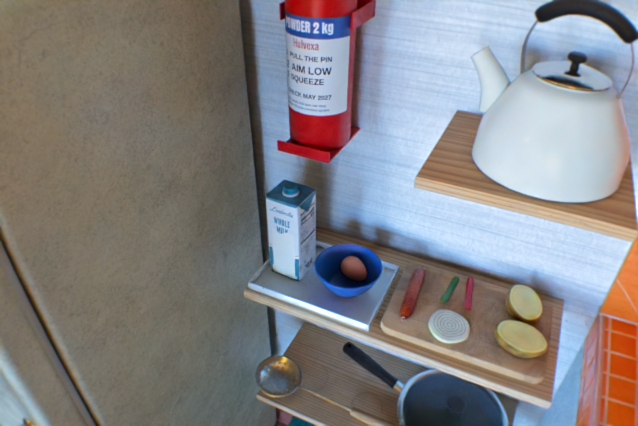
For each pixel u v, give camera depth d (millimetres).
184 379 979
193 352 983
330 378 1183
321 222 1091
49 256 596
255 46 911
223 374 1137
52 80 532
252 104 989
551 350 831
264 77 940
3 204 516
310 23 700
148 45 653
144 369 845
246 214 1026
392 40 795
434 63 786
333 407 1121
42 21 495
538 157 573
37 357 614
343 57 742
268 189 1104
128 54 625
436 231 969
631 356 818
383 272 978
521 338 794
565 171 568
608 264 850
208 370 1063
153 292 810
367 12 750
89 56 570
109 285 709
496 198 606
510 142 592
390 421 1096
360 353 1154
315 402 1131
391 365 1217
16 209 534
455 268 996
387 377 1126
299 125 809
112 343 749
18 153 517
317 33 707
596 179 573
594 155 559
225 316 1067
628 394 755
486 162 632
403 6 758
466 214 918
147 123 692
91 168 621
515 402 1138
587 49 679
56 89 541
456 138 727
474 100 792
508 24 708
